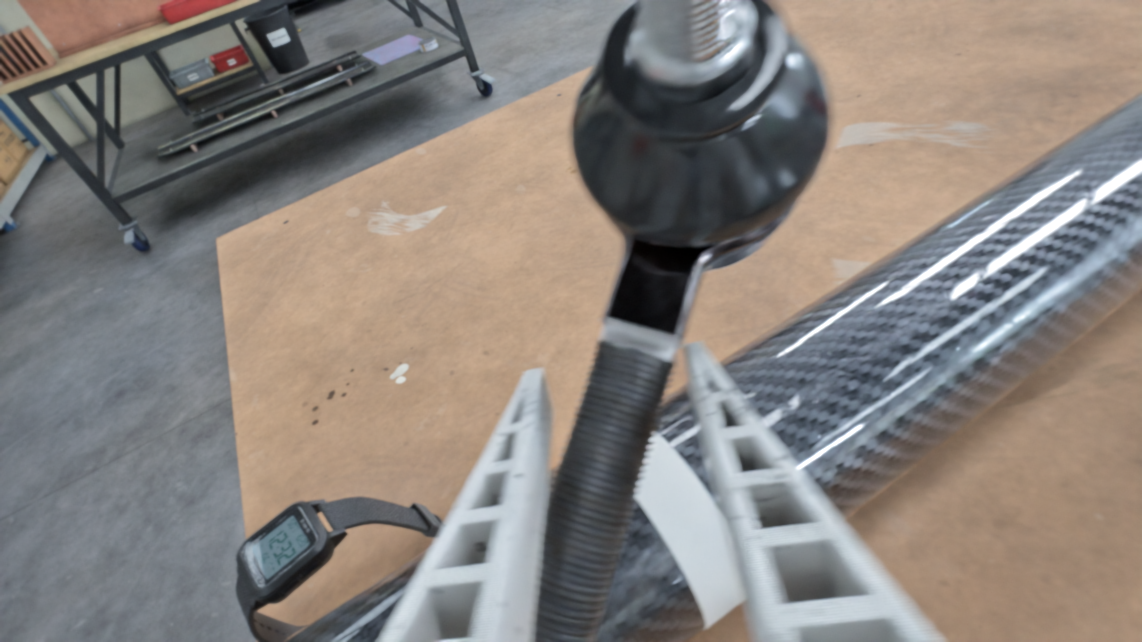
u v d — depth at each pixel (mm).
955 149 562
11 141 4838
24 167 4677
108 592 1562
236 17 2926
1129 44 626
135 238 3126
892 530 319
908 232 492
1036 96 595
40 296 3101
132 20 2957
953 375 253
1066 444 331
